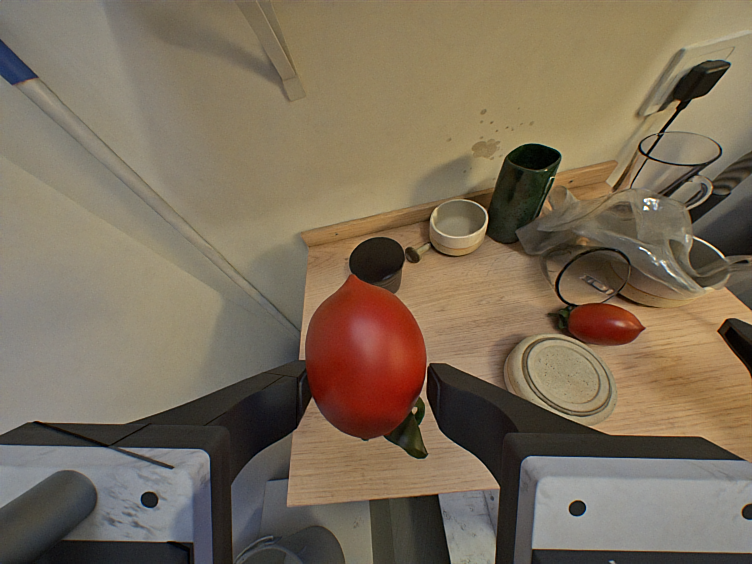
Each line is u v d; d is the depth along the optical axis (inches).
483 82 12.91
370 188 17.80
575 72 12.94
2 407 12.00
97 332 16.18
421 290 16.71
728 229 27.07
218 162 15.08
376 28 10.77
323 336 3.37
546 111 14.48
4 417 12.00
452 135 15.12
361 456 12.16
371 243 15.71
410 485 11.15
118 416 16.42
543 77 12.99
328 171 16.33
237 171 15.69
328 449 12.63
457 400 3.41
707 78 12.69
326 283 18.83
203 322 24.63
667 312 12.83
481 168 17.32
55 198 15.42
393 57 11.67
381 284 14.72
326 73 11.93
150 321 19.62
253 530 25.75
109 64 10.89
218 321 26.59
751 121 16.35
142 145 13.83
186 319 22.82
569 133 15.78
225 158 14.91
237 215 18.65
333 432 13.02
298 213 19.09
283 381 3.47
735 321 9.17
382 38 11.07
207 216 18.45
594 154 17.28
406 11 10.42
